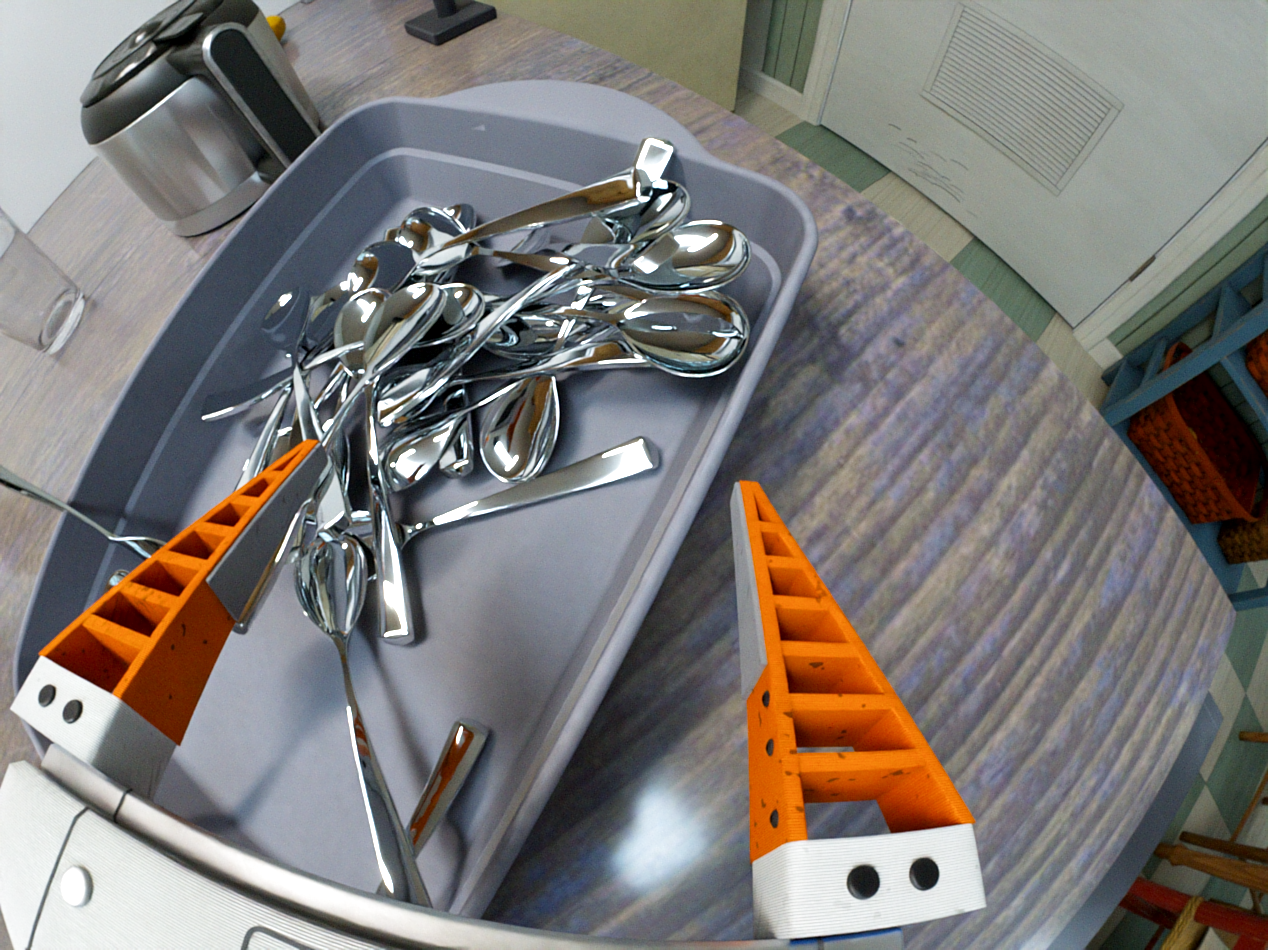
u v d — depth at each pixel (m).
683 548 0.192
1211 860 0.492
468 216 0.223
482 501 0.187
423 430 0.189
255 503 0.093
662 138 0.166
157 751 0.060
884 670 0.175
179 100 0.175
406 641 0.173
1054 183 0.834
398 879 0.126
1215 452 0.775
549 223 0.171
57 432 0.230
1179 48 0.383
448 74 0.293
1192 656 0.160
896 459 0.197
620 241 0.167
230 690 0.175
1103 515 0.185
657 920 0.152
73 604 0.152
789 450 0.201
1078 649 0.169
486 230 0.178
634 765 0.170
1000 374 0.206
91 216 0.304
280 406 0.183
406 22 0.312
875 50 0.947
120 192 0.307
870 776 0.062
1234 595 0.707
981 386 0.205
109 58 0.157
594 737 0.174
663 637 0.183
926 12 0.763
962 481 0.193
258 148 0.239
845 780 0.063
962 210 1.115
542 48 0.296
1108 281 0.874
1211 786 0.686
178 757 0.165
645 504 0.190
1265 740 0.611
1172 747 0.149
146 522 0.180
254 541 0.089
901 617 0.180
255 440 0.208
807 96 1.211
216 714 0.172
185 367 0.179
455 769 0.157
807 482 0.197
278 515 0.097
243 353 0.202
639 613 0.123
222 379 0.197
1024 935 0.134
